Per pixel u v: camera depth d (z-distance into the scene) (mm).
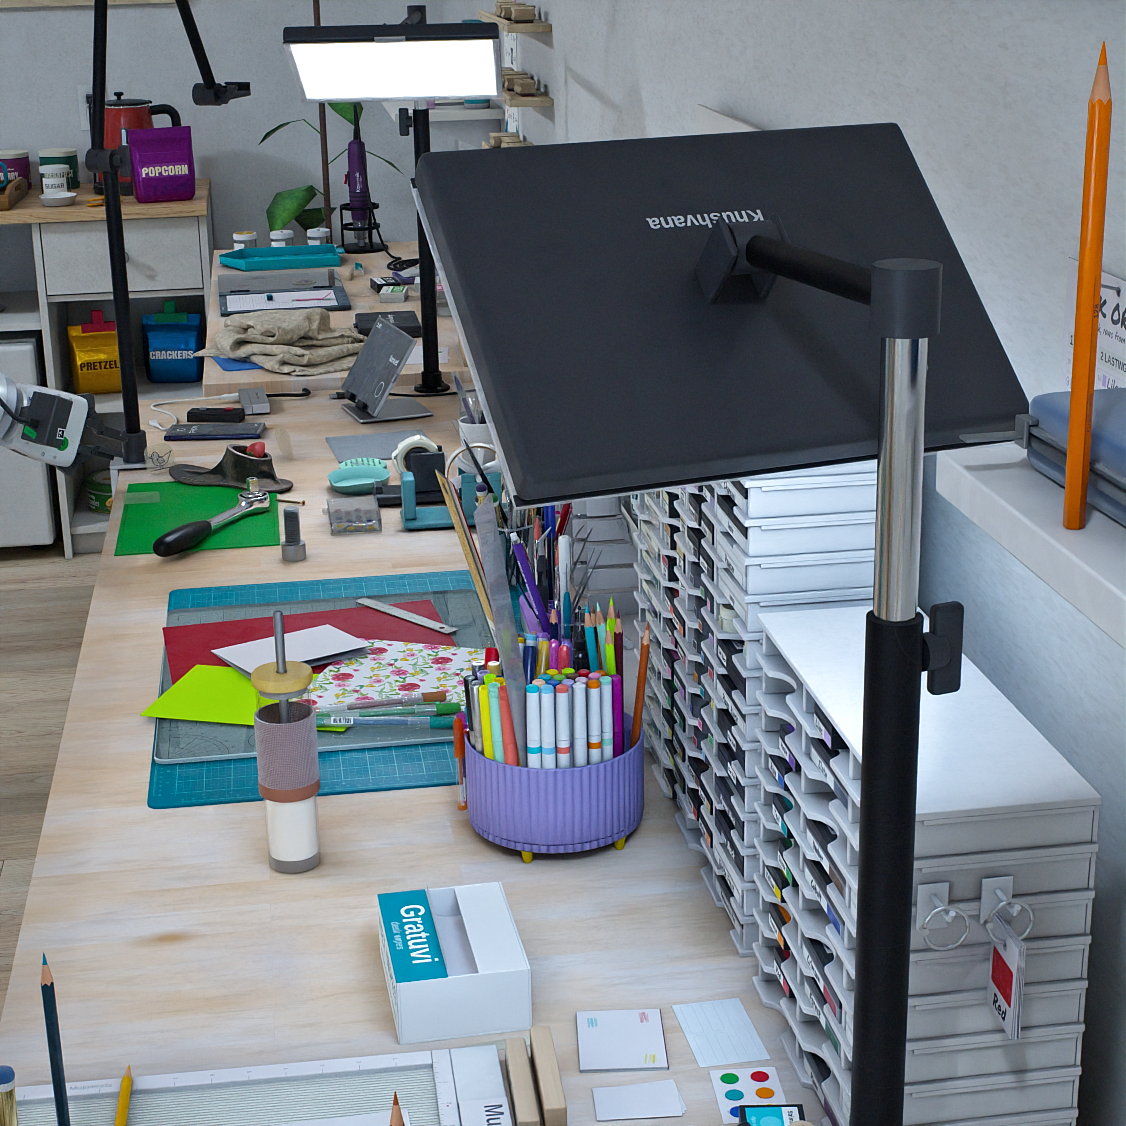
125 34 5003
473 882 1647
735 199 1040
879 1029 953
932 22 1442
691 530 1618
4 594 4670
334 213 5222
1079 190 1203
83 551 4958
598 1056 1389
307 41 2570
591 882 1643
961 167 1403
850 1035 1232
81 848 1720
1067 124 1214
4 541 4874
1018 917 1120
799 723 1354
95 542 4956
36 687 4107
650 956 1526
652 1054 1390
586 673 1654
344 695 2017
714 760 1579
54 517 4951
